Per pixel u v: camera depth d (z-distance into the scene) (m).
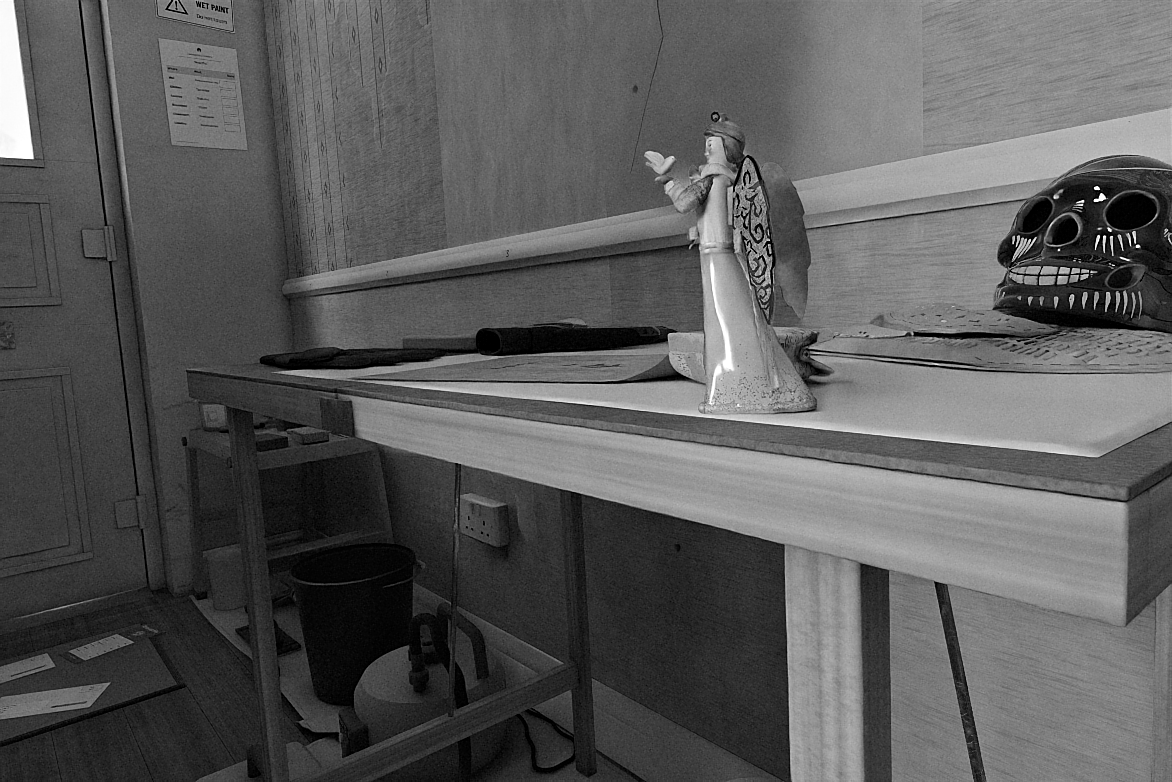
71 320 2.149
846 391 0.380
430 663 1.330
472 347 0.976
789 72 0.920
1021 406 0.304
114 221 2.197
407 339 1.095
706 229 0.333
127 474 2.254
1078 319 0.481
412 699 1.253
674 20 1.052
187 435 2.236
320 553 1.697
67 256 2.136
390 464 1.947
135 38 2.107
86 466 2.188
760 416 0.315
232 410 0.885
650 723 1.236
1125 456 0.210
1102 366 0.389
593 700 1.346
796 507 0.254
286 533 2.426
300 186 2.229
